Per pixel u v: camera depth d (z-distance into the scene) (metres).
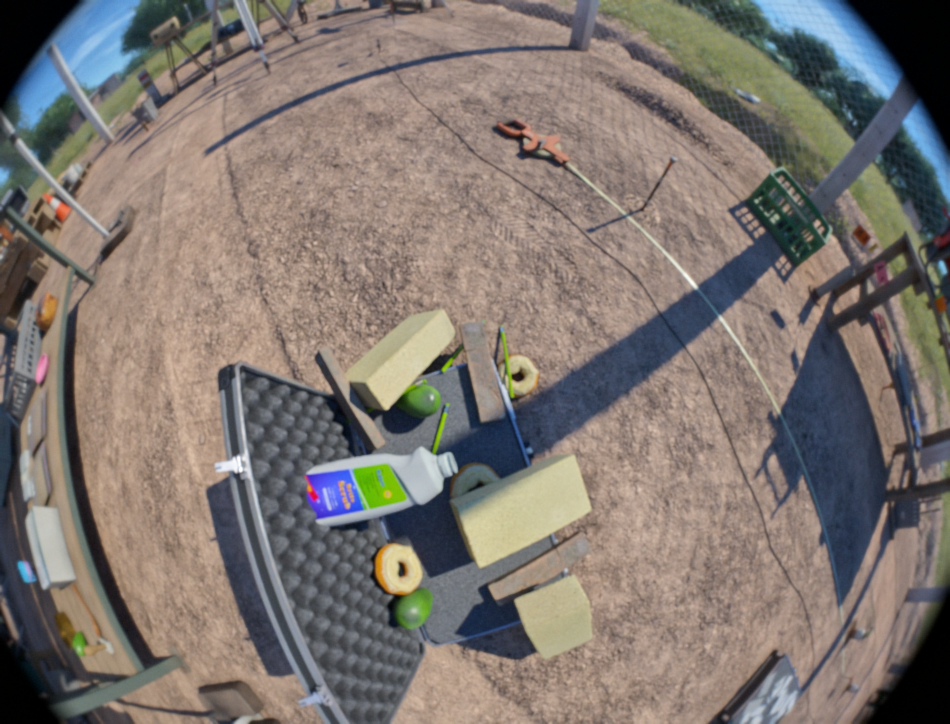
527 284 0.782
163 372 0.705
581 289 0.781
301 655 0.230
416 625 0.421
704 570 0.566
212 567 0.557
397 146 0.956
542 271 0.794
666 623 0.530
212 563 0.560
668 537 0.599
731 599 0.530
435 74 1.170
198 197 0.931
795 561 0.535
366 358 0.599
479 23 1.577
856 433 0.646
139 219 0.936
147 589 0.502
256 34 1.046
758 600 0.515
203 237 0.854
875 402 0.684
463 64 1.220
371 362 0.566
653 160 0.983
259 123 1.088
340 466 0.414
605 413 0.688
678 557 0.582
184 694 0.384
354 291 0.773
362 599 0.404
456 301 0.765
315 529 0.388
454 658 0.524
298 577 0.293
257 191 0.910
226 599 0.534
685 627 0.520
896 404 0.675
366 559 0.479
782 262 0.868
